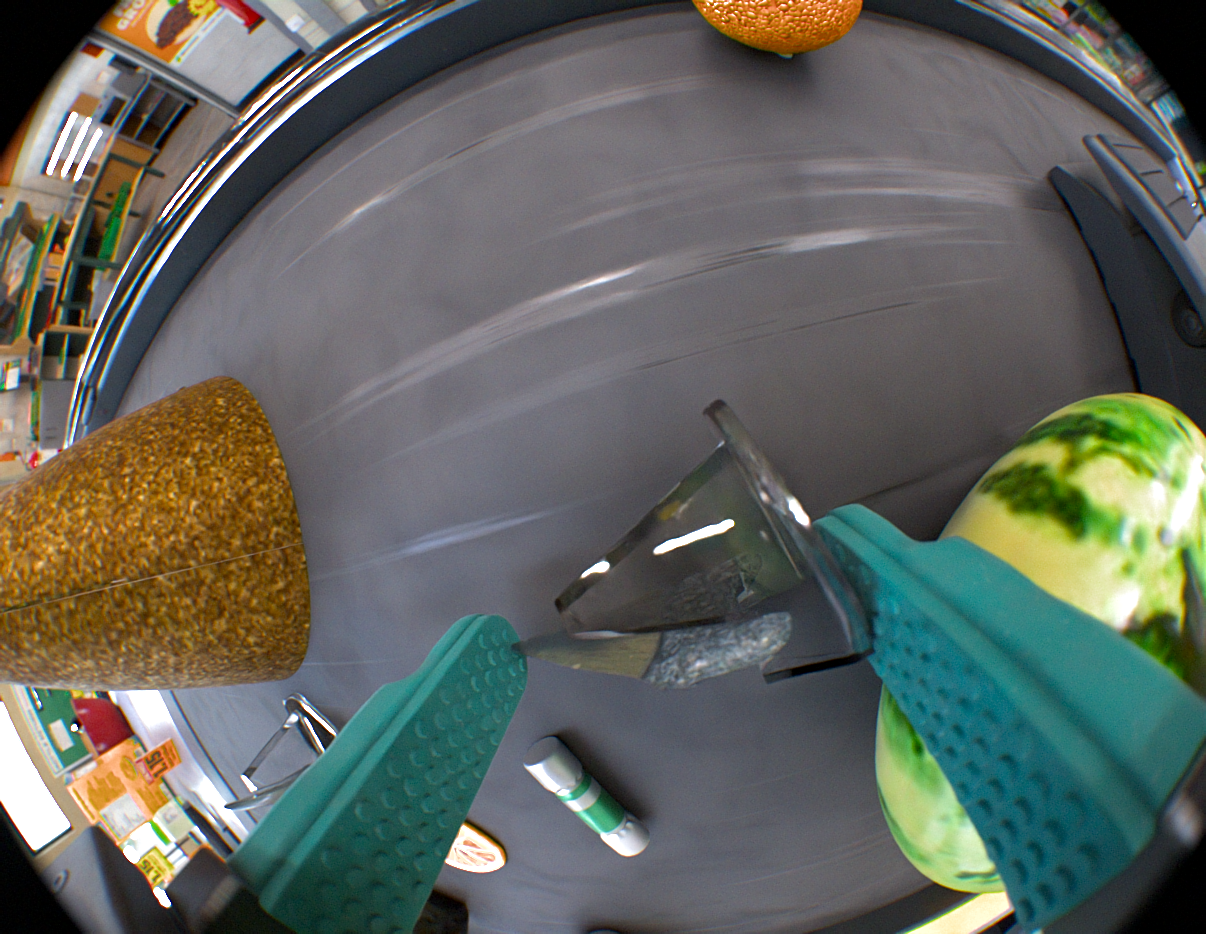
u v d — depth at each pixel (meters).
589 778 0.094
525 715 0.100
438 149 0.084
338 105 0.074
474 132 0.082
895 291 0.074
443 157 0.084
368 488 0.098
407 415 0.094
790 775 0.093
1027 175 0.054
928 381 0.076
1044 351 0.066
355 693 0.110
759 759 0.093
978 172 0.061
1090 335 0.060
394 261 0.090
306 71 0.064
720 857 0.100
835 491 0.083
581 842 0.106
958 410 0.075
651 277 0.083
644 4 0.067
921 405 0.077
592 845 0.106
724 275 0.080
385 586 0.101
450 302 0.089
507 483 0.093
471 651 0.066
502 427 0.091
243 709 0.131
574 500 0.091
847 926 0.097
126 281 0.095
